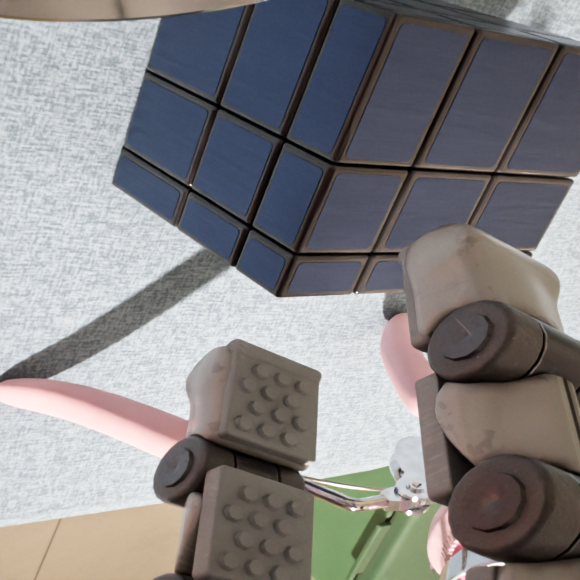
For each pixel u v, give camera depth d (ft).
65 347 0.710
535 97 0.529
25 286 0.657
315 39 0.483
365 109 0.467
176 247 0.707
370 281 0.550
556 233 0.958
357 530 4.049
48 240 0.644
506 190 0.564
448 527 0.608
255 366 0.510
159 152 0.593
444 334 0.383
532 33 0.538
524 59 0.504
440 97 0.489
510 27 0.549
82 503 0.829
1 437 0.731
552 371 0.370
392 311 0.894
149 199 0.604
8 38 0.545
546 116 0.542
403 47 0.455
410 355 0.808
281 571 0.439
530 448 0.341
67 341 0.707
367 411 0.975
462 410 0.358
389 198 0.515
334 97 0.475
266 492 0.464
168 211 0.589
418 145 0.502
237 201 0.538
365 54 0.458
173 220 0.586
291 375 0.525
